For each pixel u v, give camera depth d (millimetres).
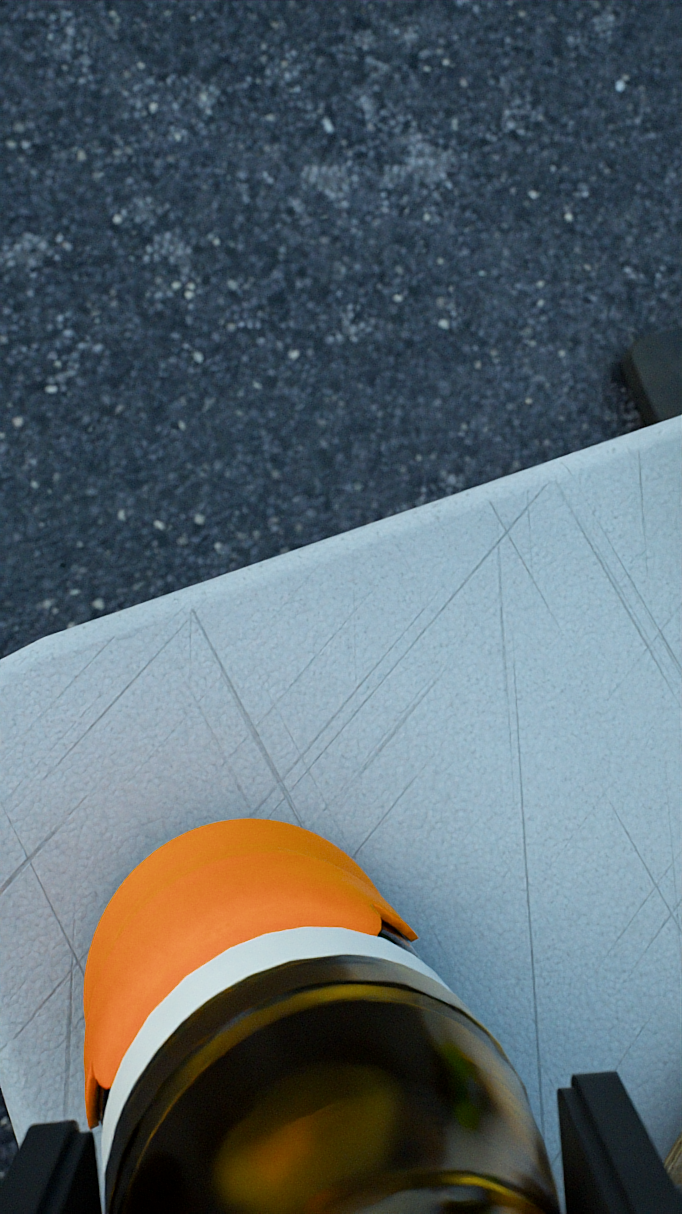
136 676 282
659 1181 108
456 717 293
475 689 295
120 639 283
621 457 314
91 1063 163
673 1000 288
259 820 250
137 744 279
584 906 289
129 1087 141
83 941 269
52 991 266
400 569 298
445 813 288
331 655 291
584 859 291
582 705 298
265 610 290
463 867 286
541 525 306
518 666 298
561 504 308
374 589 296
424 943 281
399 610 296
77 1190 120
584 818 293
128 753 278
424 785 288
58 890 270
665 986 288
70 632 285
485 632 298
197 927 163
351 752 287
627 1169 110
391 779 287
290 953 146
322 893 169
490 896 285
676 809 297
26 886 269
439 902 283
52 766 275
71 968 267
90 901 271
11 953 266
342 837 282
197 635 286
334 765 285
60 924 269
